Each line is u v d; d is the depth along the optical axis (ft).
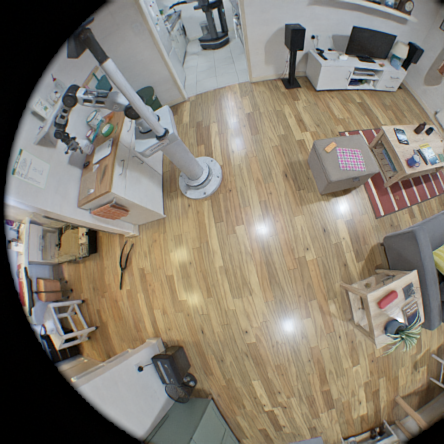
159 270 4.921
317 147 4.545
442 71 4.150
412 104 6.916
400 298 3.021
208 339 4.376
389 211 5.361
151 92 4.946
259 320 4.576
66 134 1.791
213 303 4.698
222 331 4.465
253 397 3.772
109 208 3.148
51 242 4.327
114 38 2.589
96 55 0.864
